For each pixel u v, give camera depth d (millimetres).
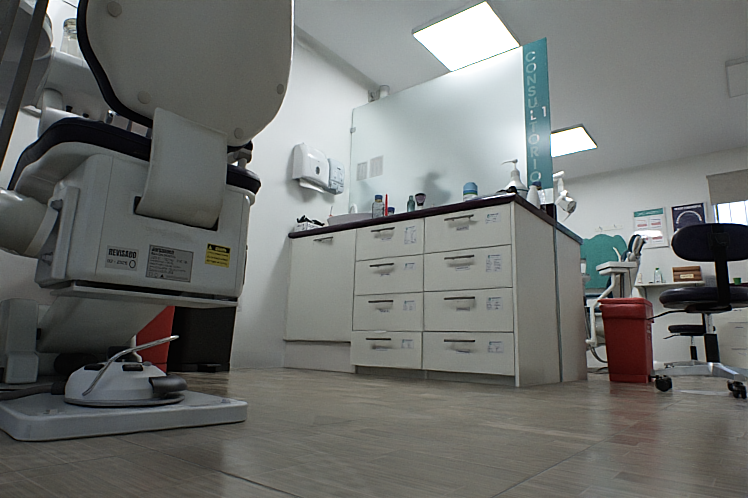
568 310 2881
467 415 1162
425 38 3583
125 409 828
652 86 4191
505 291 2304
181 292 1219
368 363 2726
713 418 1269
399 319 2662
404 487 544
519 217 2400
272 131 3350
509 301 2282
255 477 564
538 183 2793
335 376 2449
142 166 1035
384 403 1349
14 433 721
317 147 3697
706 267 5370
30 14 1059
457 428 965
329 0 3282
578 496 533
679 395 1997
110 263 958
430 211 2636
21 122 2164
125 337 1386
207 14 1050
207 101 1104
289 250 3355
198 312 2432
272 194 3290
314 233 3207
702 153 5527
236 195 1189
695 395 2026
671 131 5014
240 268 1171
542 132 2965
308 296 3151
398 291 2701
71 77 1617
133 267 989
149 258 1014
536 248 2550
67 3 2360
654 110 4598
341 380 2183
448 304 2485
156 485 520
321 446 749
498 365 2258
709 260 2119
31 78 1345
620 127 4965
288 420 991
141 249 1005
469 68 3399
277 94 1257
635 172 6012
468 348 2370
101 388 849
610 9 3275
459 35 3535
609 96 4377
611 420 1162
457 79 3448
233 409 935
